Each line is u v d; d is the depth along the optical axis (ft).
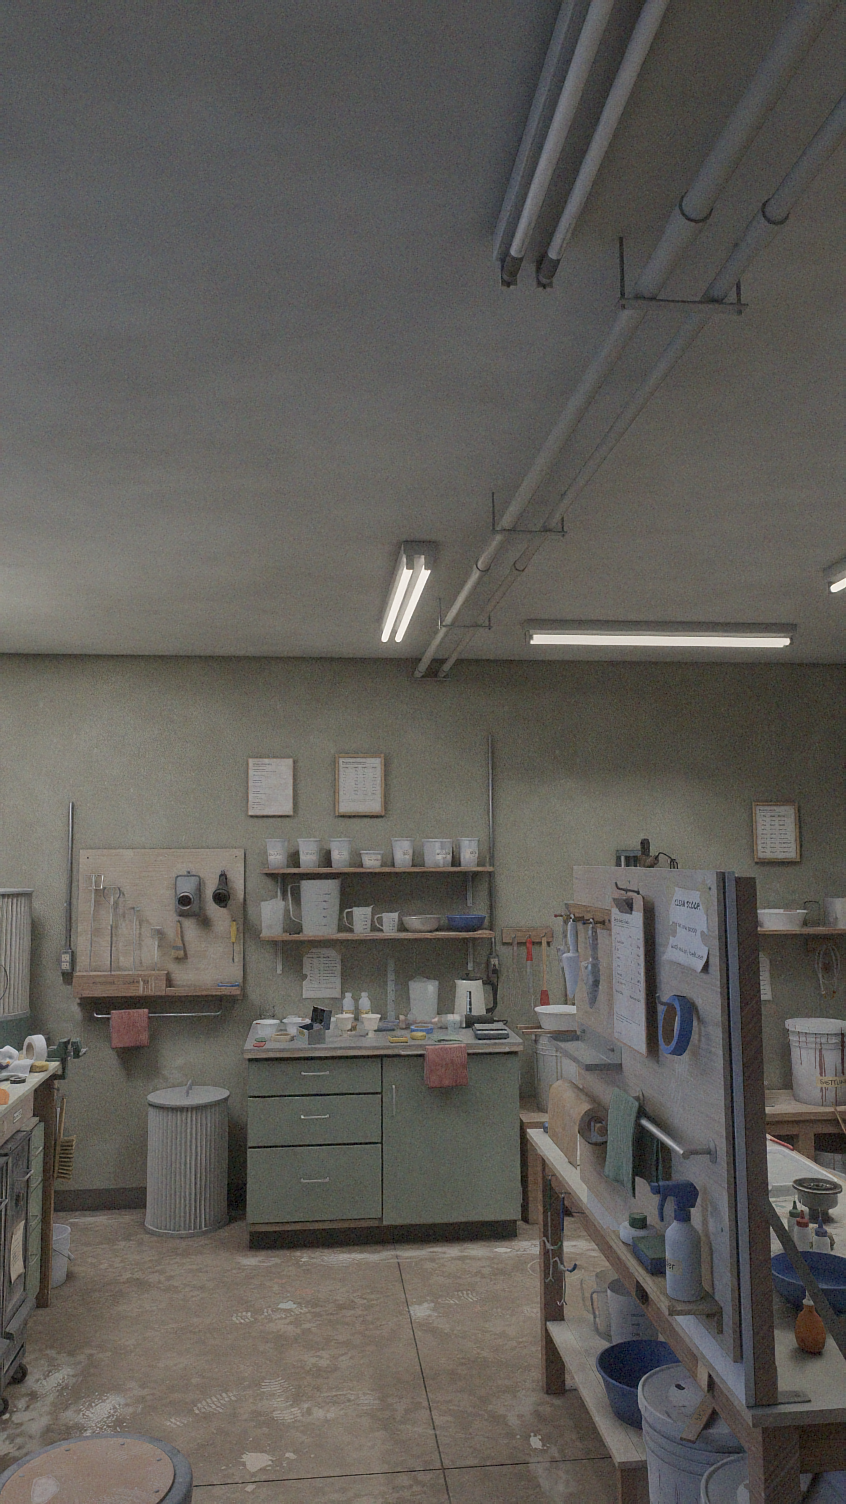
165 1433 10.195
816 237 5.794
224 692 17.720
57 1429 10.280
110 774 17.381
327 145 5.015
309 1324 12.543
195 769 17.535
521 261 5.502
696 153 5.091
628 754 18.342
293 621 15.191
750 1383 5.694
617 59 4.276
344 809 17.657
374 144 5.010
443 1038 15.351
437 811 17.886
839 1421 5.658
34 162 5.122
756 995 5.925
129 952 17.059
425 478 9.460
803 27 3.858
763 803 18.397
